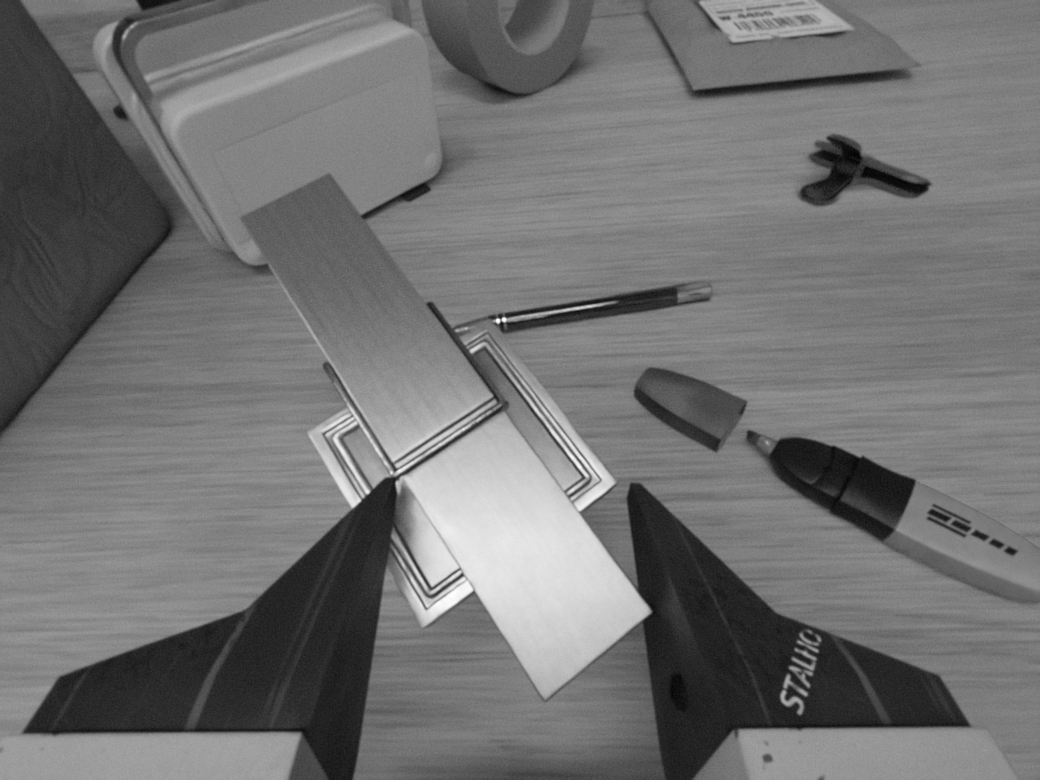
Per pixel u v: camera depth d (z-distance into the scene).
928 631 0.158
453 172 0.385
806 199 0.312
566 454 0.137
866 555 0.175
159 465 0.228
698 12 0.504
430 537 0.130
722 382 0.230
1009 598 0.162
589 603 0.106
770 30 0.443
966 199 0.303
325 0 0.288
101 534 0.208
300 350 0.270
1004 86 0.393
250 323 0.289
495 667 0.163
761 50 0.427
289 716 0.071
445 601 0.123
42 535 0.210
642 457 0.208
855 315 0.249
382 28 0.294
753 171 0.346
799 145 0.363
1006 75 0.406
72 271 0.290
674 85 0.453
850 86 0.419
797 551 0.178
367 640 0.102
